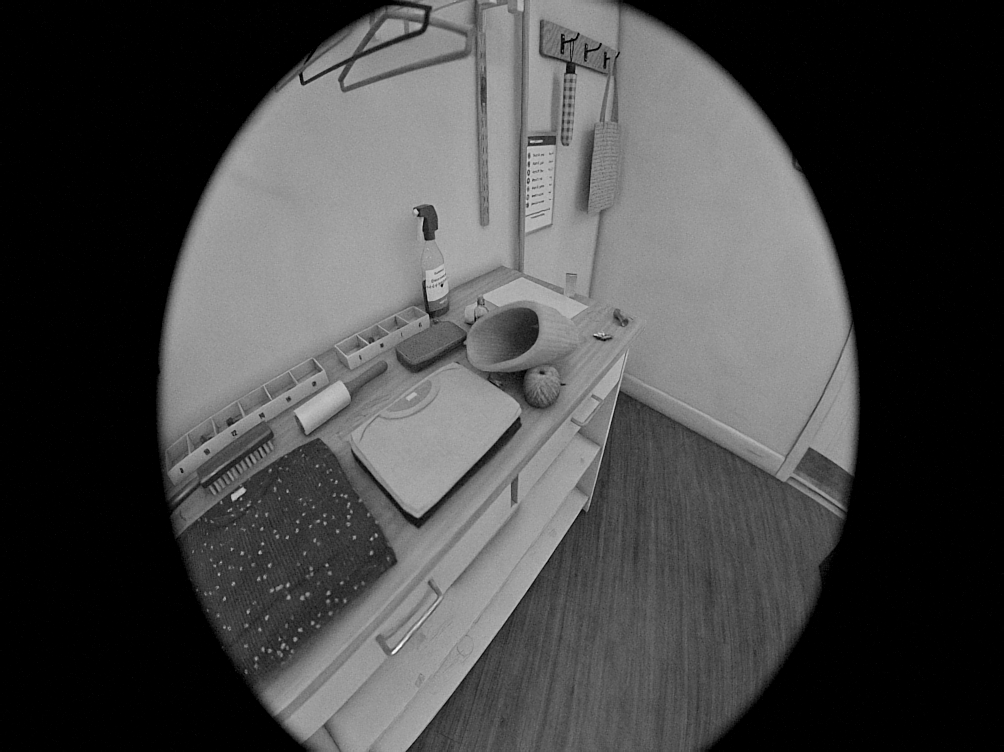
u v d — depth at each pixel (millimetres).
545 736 896
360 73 601
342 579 364
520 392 689
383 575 417
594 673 1021
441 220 933
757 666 972
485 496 508
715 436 1747
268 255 612
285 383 691
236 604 325
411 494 458
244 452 514
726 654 1025
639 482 1581
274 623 317
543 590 1224
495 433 541
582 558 1314
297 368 702
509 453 570
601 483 1578
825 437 1363
